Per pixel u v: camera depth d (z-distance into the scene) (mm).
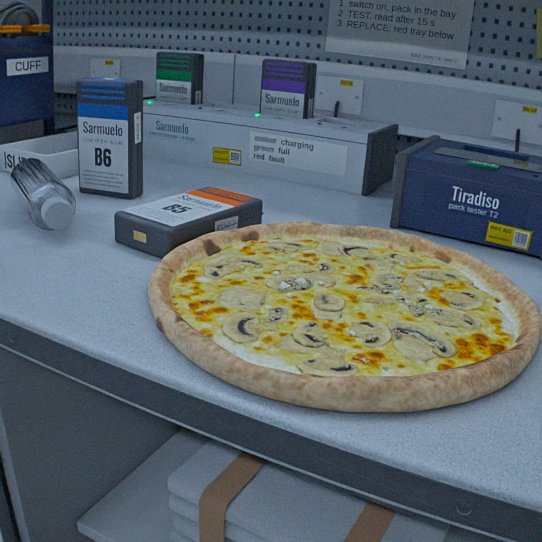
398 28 922
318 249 536
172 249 509
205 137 836
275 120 787
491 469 286
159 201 573
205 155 846
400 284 475
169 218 526
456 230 611
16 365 565
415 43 918
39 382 600
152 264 505
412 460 292
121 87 629
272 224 566
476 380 334
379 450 299
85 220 602
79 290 448
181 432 888
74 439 671
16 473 591
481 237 601
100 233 568
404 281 480
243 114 822
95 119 652
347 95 946
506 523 275
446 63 906
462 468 286
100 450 723
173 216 532
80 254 516
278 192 745
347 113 960
